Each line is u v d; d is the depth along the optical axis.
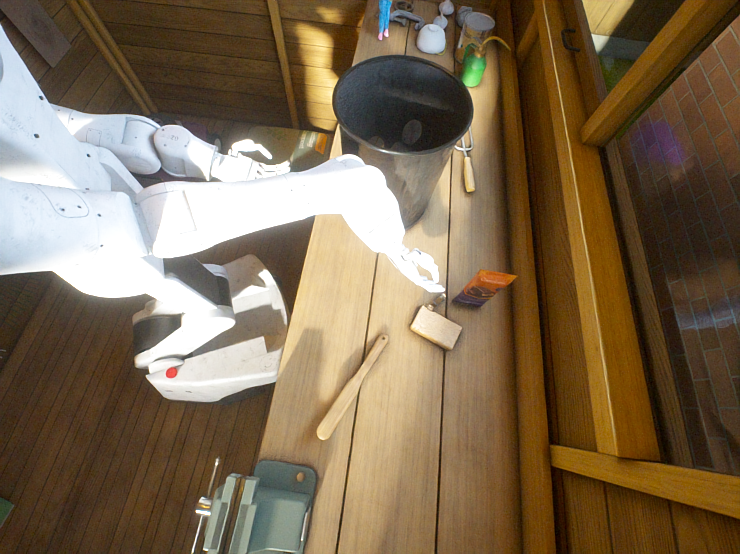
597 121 0.616
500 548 0.621
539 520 0.584
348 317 0.797
